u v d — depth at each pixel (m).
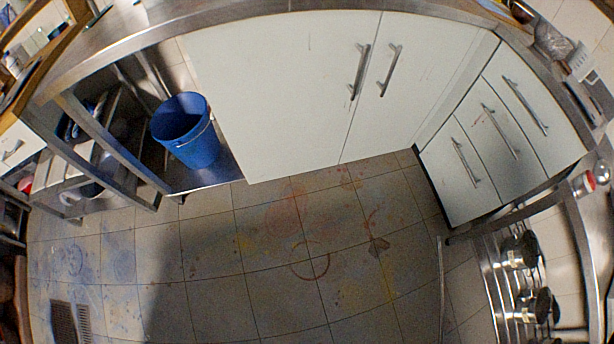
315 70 0.488
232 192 1.023
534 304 0.448
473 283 0.789
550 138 0.335
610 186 0.262
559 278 0.511
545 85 0.314
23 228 0.746
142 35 0.264
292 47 0.416
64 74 0.230
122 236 0.873
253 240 0.917
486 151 0.596
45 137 0.325
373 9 0.343
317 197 1.021
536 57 0.304
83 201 0.786
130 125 1.028
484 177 0.623
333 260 0.883
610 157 0.263
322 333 0.728
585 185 0.230
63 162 0.584
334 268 0.866
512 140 0.476
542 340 0.366
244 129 0.609
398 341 0.693
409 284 0.819
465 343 0.639
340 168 1.096
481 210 0.651
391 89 0.611
